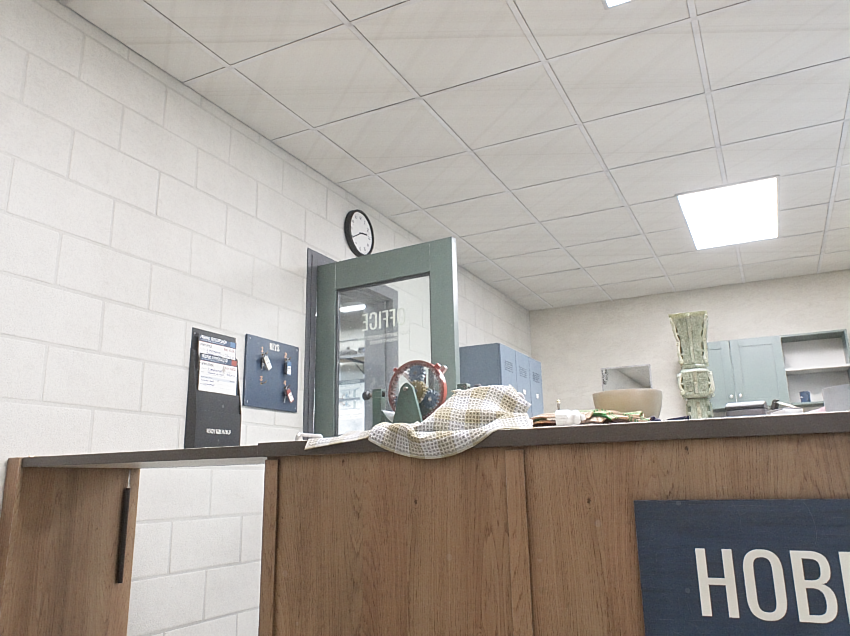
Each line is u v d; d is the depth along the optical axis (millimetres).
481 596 1366
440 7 2622
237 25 2702
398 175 4042
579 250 5418
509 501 1373
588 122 3480
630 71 3056
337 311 3715
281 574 1587
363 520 1520
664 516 1232
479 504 1408
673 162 3943
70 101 2546
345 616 1491
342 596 1504
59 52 2530
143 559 2579
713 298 6510
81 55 2618
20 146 2345
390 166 3925
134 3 2570
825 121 3518
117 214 2672
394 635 1431
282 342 3492
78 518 2294
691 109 3382
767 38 2844
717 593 1169
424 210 4562
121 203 2697
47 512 2201
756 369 5922
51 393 2332
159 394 2744
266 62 2942
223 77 3044
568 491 1333
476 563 1385
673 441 1266
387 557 1476
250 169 3437
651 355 6657
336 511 1556
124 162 2734
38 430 2274
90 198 2569
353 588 1496
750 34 2816
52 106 2475
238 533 3041
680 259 5688
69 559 2247
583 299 6889
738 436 1221
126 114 2774
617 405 1755
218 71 2995
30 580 2124
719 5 2639
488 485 1408
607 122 3488
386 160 3852
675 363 6541
